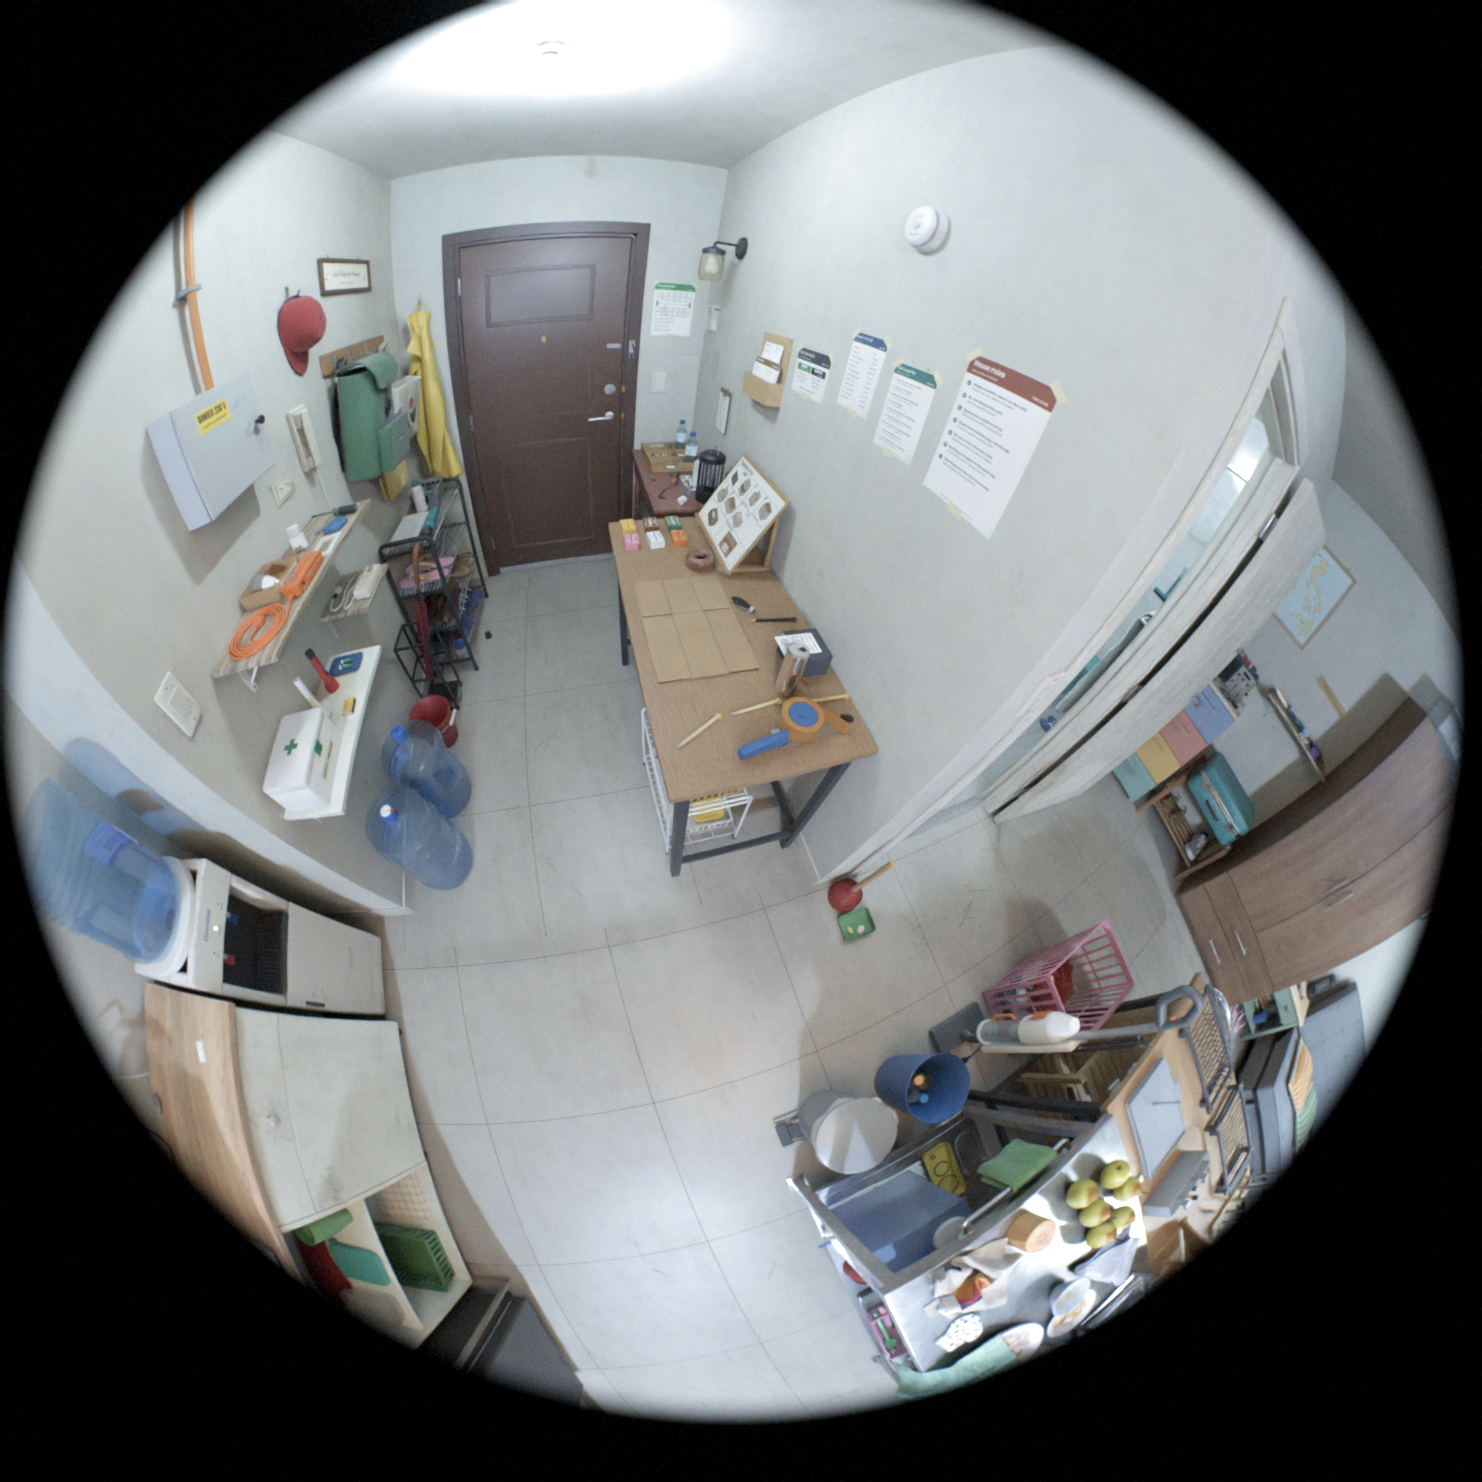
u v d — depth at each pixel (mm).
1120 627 2343
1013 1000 1190
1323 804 742
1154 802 1887
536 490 2206
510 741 1800
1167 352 249
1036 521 549
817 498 1171
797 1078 1096
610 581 2618
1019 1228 278
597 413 1977
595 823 1634
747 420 1510
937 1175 729
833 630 1226
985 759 920
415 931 1188
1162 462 322
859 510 999
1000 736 850
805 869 1637
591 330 1601
